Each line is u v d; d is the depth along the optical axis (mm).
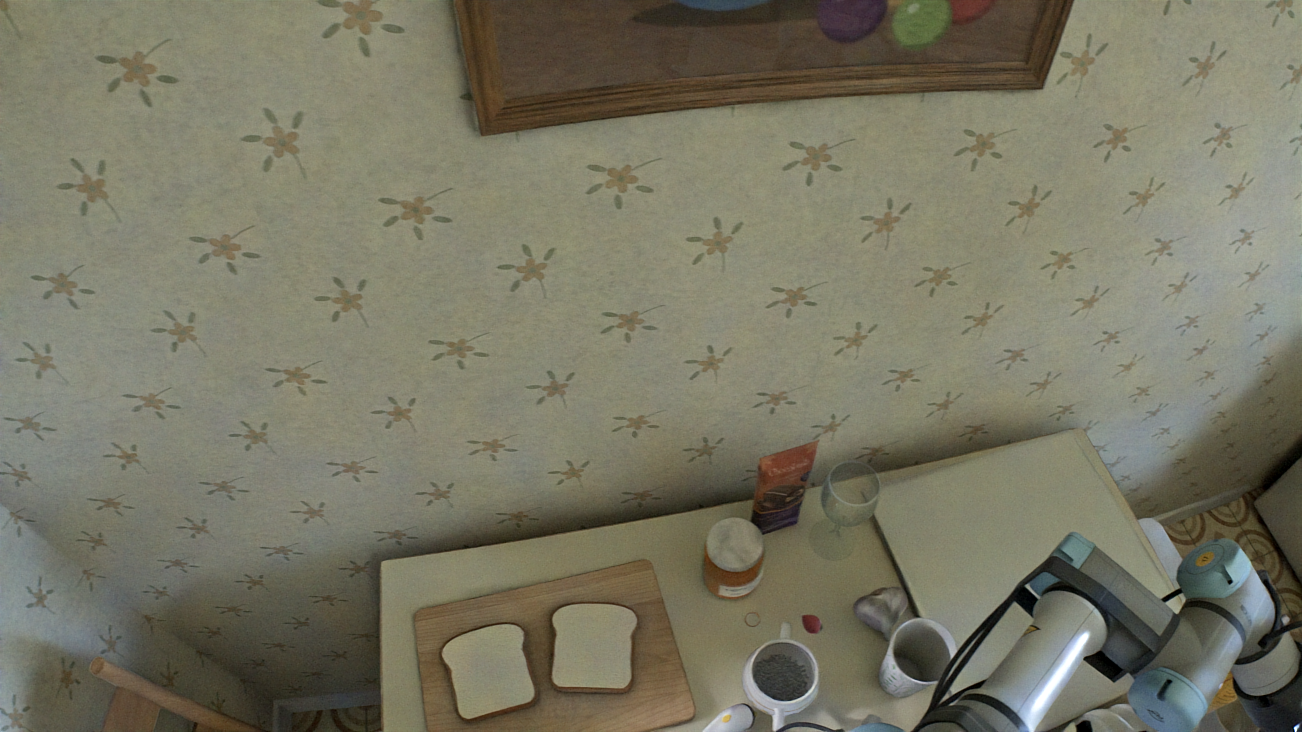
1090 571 506
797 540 964
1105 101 627
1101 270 832
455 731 784
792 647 830
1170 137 677
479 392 780
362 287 637
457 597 915
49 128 441
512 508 974
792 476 852
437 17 467
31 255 516
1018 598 552
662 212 644
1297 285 971
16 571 758
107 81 431
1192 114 656
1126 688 781
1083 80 604
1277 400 1320
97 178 485
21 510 772
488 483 917
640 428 889
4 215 480
